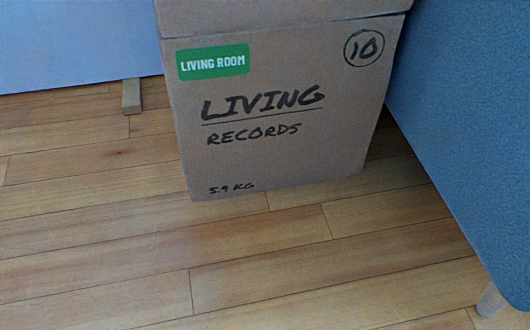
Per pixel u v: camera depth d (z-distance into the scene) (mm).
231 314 672
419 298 698
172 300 684
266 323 664
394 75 720
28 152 881
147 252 738
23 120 941
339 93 680
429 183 859
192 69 585
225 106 645
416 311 684
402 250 756
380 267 733
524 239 481
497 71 482
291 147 750
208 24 534
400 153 910
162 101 996
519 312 688
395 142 931
